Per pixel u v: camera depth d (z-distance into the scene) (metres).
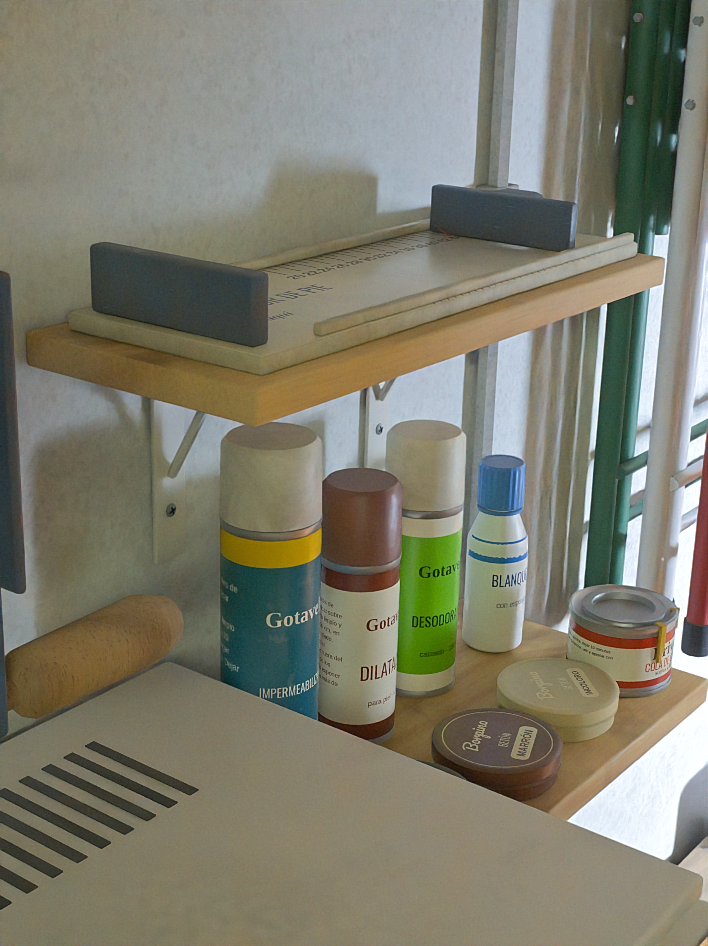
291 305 0.763
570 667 0.981
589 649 0.990
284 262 0.858
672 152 1.198
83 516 0.808
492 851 0.662
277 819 0.681
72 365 0.725
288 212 0.890
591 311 1.226
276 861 0.650
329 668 0.909
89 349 0.715
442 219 0.952
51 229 0.745
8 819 0.674
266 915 0.614
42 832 0.666
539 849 0.664
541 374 1.183
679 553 1.493
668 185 1.207
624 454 1.258
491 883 0.639
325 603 0.899
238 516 0.809
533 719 0.914
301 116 0.880
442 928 0.610
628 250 0.943
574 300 0.873
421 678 0.978
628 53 1.140
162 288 0.705
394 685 0.926
